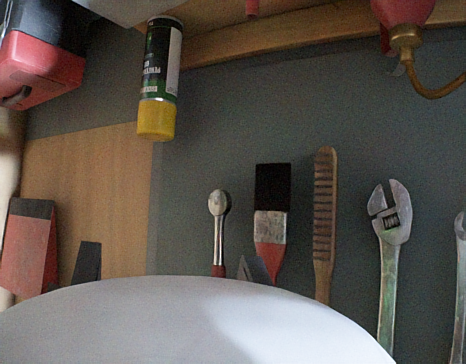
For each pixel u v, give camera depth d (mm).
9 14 603
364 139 470
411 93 441
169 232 635
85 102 841
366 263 453
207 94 620
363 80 478
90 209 786
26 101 803
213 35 619
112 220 741
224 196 526
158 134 568
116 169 749
